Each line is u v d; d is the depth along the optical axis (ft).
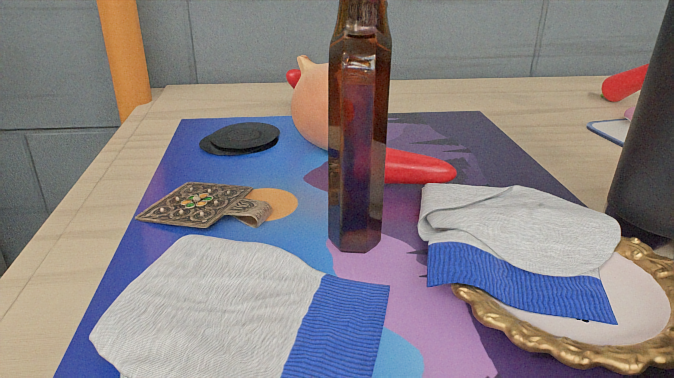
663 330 0.747
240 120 1.673
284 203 1.169
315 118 1.317
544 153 1.454
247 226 1.078
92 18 1.938
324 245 1.015
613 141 1.529
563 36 2.172
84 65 2.014
